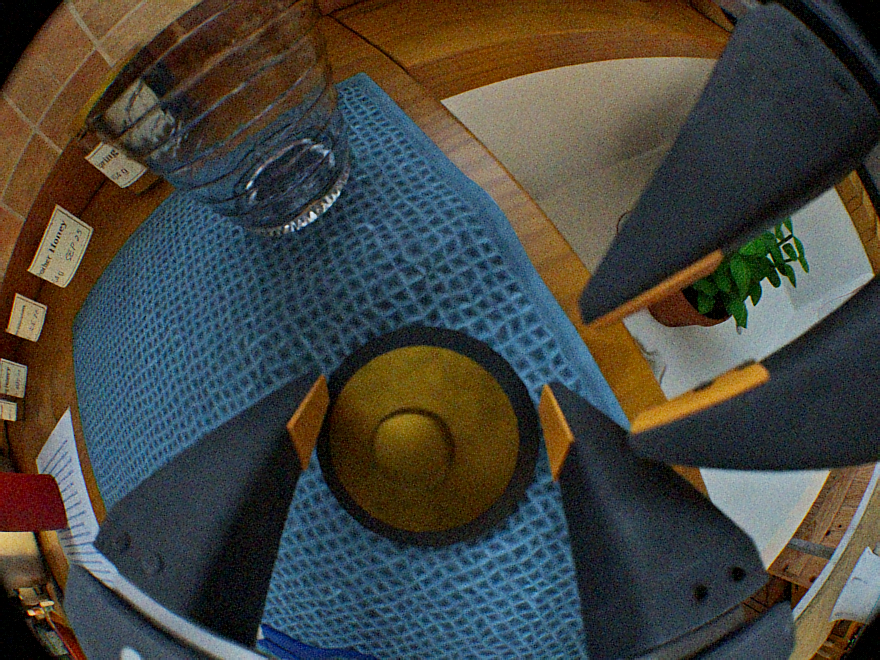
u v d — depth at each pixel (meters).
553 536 0.095
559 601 0.089
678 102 0.316
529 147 0.298
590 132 0.317
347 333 0.110
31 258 0.116
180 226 0.131
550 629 0.085
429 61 0.152
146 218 0.137
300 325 0.108
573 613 0.087
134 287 0.126
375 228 0.117
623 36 0.171
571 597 0.089
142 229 0.135
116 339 0.121
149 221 0.136
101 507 0.102
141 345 0.118
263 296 0.115
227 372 0.110
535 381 0.106
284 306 0.110
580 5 0.173
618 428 0.074
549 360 0.107
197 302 0.120
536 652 0.083
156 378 0.114
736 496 0.191
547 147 0.311
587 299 0.053
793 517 0.113
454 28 0.160
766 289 0.375
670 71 0.241
